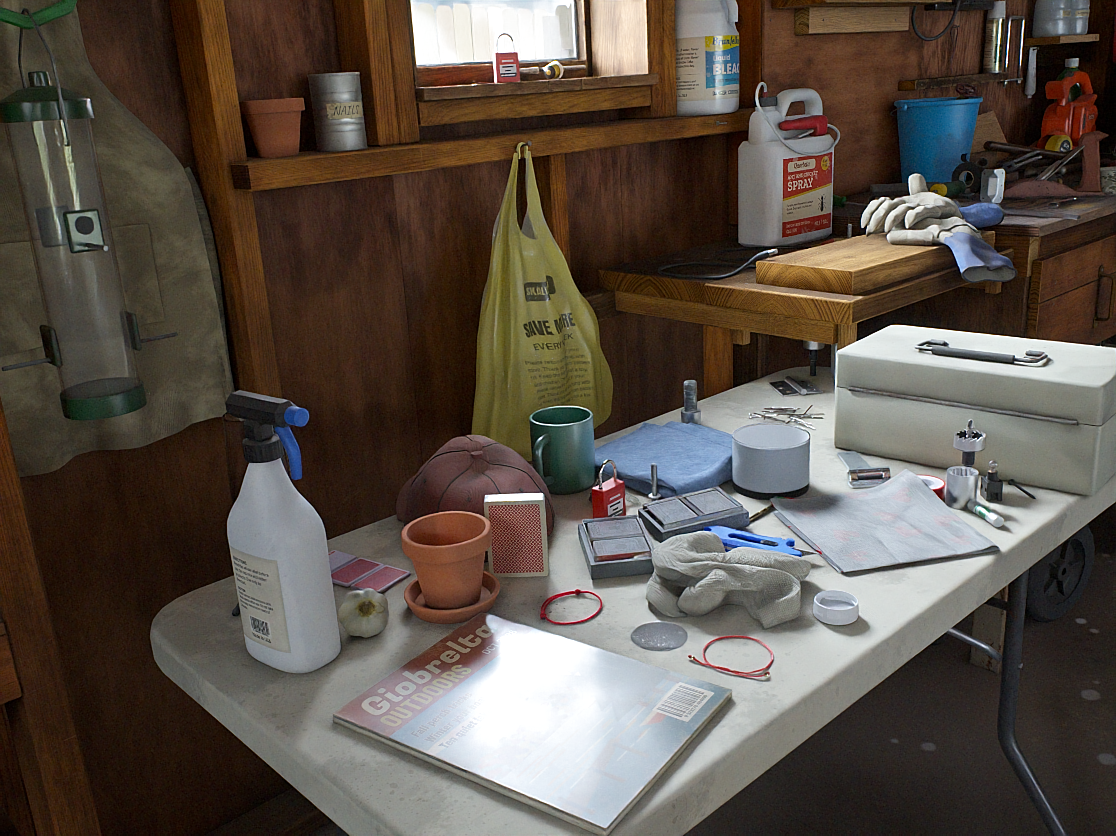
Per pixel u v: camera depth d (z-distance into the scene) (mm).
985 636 2190
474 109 1698
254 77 1528
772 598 1015
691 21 1971
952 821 1781
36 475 1426
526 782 774
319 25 1582
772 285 1712
